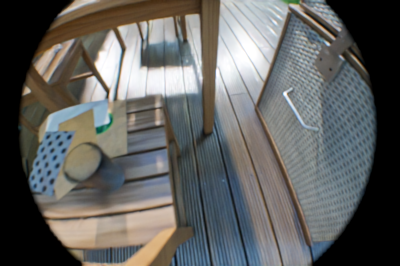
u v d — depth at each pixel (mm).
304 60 514
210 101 698
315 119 511
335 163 441
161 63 1359
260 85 1151
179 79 1226
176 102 1092
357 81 329
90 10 296
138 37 1674
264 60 1321
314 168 543
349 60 337
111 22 390
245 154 857
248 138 909
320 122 490
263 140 897
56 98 557
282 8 2061
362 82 313
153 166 380
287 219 666
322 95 463
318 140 509
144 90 1177
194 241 642
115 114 477
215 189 762
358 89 331
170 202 333
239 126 972
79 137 432
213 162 840
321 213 511
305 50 499
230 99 1087
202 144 902
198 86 1171
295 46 544
